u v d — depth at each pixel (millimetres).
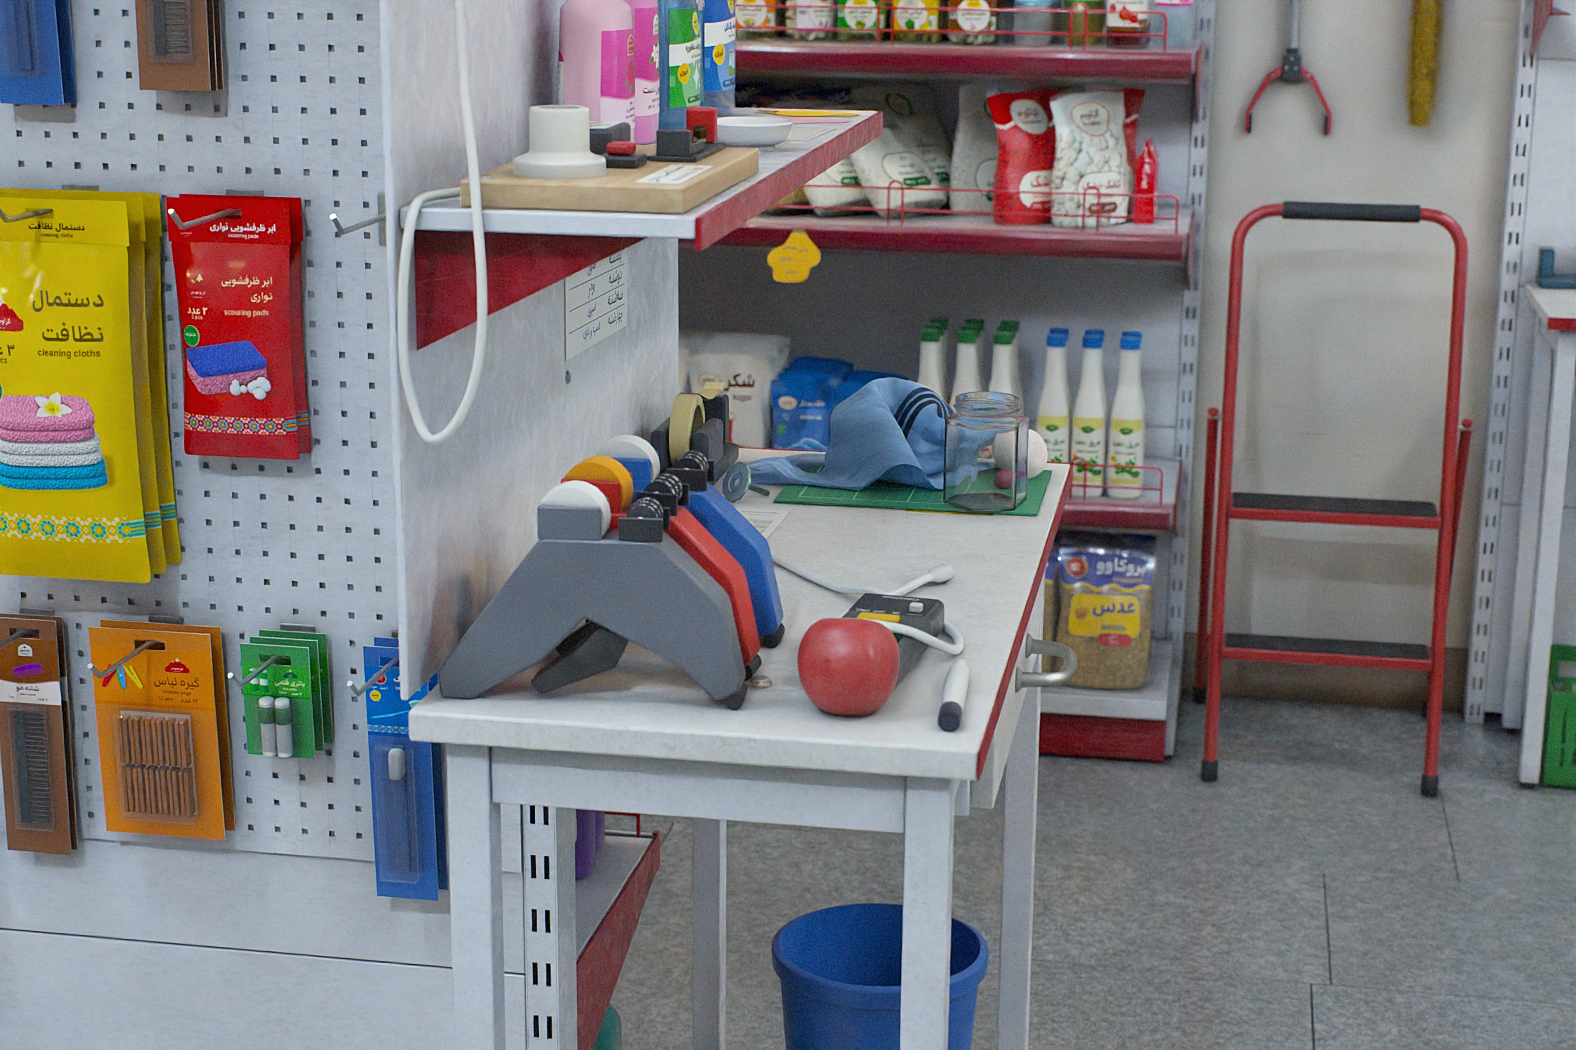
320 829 2176
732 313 4557
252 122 2030
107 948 2250
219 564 2132
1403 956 3499
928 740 1647
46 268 2006
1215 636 4160
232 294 2014
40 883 2246
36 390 2020
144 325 2046
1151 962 3472
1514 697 4411
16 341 2015
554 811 2134
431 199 1637
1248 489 4522
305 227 2044
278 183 2039
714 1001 2605
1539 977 3435
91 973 2259
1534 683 4110
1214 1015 3310
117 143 2056
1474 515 4460
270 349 2023
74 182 2071
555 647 1706
